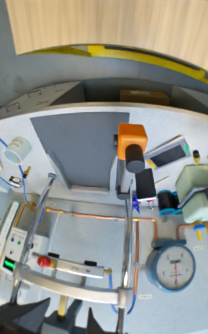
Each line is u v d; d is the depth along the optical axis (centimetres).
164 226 60.2
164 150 31.9
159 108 25.6
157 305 32.8
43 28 11.6
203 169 34.2
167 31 10.5
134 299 34.3
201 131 26.5
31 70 80.5
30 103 48.5
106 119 29.2
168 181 47.2
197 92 62.9
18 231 54.5
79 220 67.0
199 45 10.5
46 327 14.1
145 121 28.3
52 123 31.5
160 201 51.0
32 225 37.4
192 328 20.7
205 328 18.7
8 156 36.6
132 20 10.3
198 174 33.6
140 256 51.3
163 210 47.2
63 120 30.6
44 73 84.0
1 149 43.5
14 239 51.2
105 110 27.6
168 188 51.5
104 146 36.5
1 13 34.3
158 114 26.0
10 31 47.8
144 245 54.9
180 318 25.6
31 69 79.7
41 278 25.0
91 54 61.9
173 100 74.2
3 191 83.9
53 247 56.4
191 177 33.9
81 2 8.4
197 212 28.6
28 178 60.7
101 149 37.7
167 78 76.6
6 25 42.9
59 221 66.7
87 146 37.3
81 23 11.4
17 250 47.4
